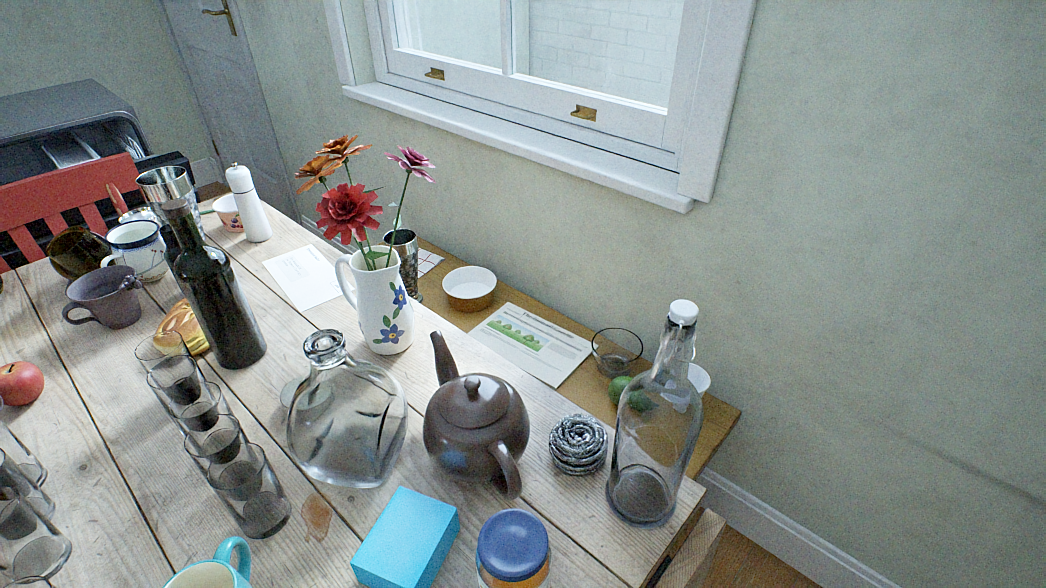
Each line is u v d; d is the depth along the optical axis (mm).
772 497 1268
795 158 872
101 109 1542
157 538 619
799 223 918
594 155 1198
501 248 1549
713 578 1291
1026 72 634
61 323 941
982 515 930
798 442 1139
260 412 773
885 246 839
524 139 1281
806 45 784
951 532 987
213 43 2301
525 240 1456
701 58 883
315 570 588
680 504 649
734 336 1126
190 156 3017
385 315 813
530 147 1239
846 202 849
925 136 736
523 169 1330
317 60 1763
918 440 949
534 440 729
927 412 915
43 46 2356
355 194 648
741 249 1019
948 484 948
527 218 1407
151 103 2767
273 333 914
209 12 2029
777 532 1287
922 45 691
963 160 718
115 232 1005
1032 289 730
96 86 1746
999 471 875
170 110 2847
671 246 1129
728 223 1012
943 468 941
